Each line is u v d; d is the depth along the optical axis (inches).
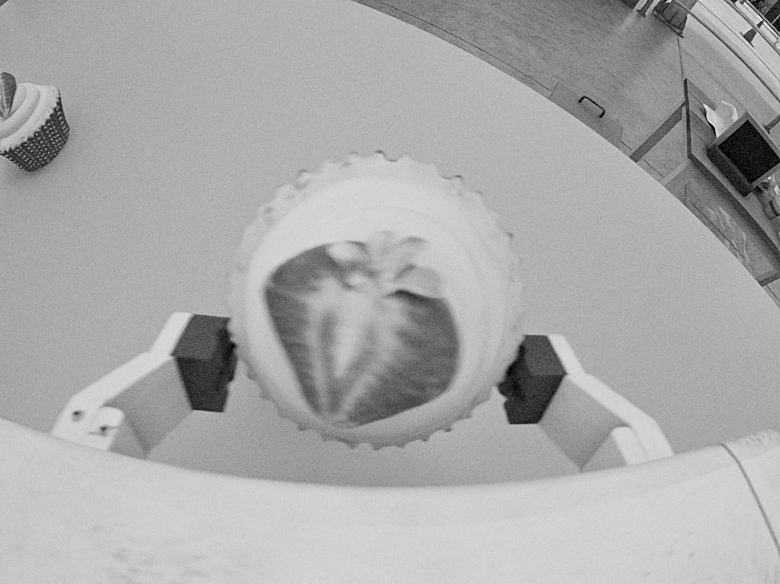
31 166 7.99
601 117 39.50
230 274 3.21
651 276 10.72
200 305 8.01
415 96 11.36
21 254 7.37
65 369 6.82
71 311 7.29
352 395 2.29
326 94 10.76
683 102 33.97
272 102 10.32
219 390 3.18
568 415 3.22
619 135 39.17
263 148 9.70
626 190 11.85
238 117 9.94
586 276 10.15
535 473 8.02
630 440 2.52
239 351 3.30
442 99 11.53
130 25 10.90
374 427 2.78
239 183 9.21
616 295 10.15
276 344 2.72
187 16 11.41
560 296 9.75
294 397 2.75
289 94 10.54
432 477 7.65
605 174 11.88
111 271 7.82
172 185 8.87
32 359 6.66
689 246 11.71
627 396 9.11
